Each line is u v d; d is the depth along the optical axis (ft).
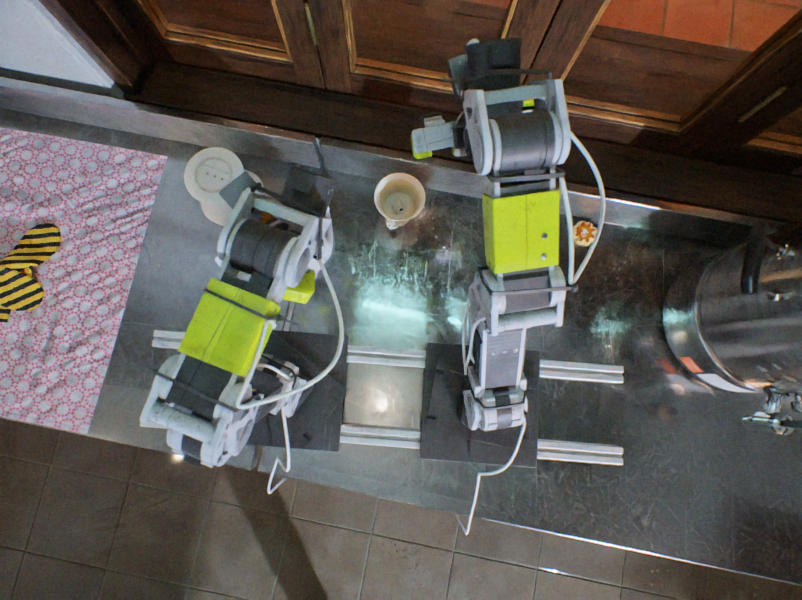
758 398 2.860
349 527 5.551
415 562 5.493
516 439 2.681
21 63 2.760
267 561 5.498
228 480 5.630
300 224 1.598
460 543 5.523
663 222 2.857
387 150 2.748
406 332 2.922
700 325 2.550
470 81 1.509
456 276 2.973
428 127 1.928
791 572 2.716
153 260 2.992
